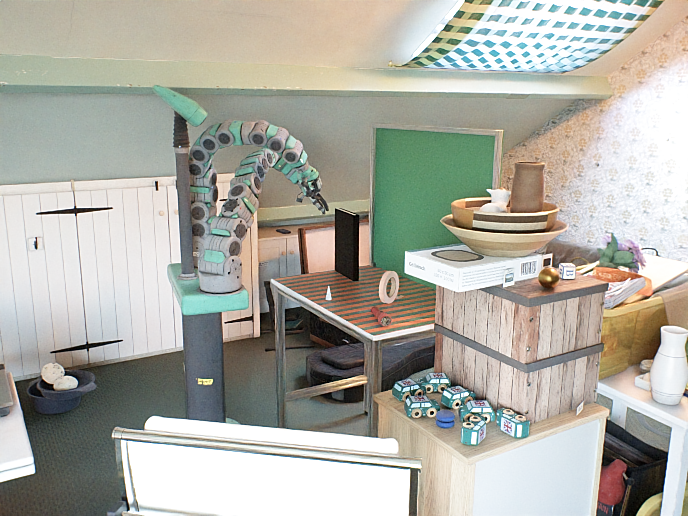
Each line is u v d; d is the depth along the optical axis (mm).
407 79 3569
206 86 2977
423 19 3185
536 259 1981
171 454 1071
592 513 2051
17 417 1795
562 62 3823
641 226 4322
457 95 3751
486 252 1944
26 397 3591
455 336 2076
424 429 1859
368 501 1028
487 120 4573
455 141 2632
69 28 2573
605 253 2343
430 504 1895
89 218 3800
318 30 3035
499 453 1766
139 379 3832
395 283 2675
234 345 4375
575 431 1940
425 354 3961
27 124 3107
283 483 1047
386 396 2063
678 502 1949
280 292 2966
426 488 1904
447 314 2104
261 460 1045
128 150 3601
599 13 3380
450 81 3716
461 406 1917
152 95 3164
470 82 3789
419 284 2935
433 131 2714
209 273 2533
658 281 2291
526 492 1879
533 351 1844
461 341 2054
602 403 3568
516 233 1868
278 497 1057
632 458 2351
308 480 1037
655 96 4134
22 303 3707
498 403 1949
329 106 3754
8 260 3626
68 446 3087
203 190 2846
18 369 3767
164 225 4035
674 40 3987
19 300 3696
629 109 4301
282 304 3021
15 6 2388
